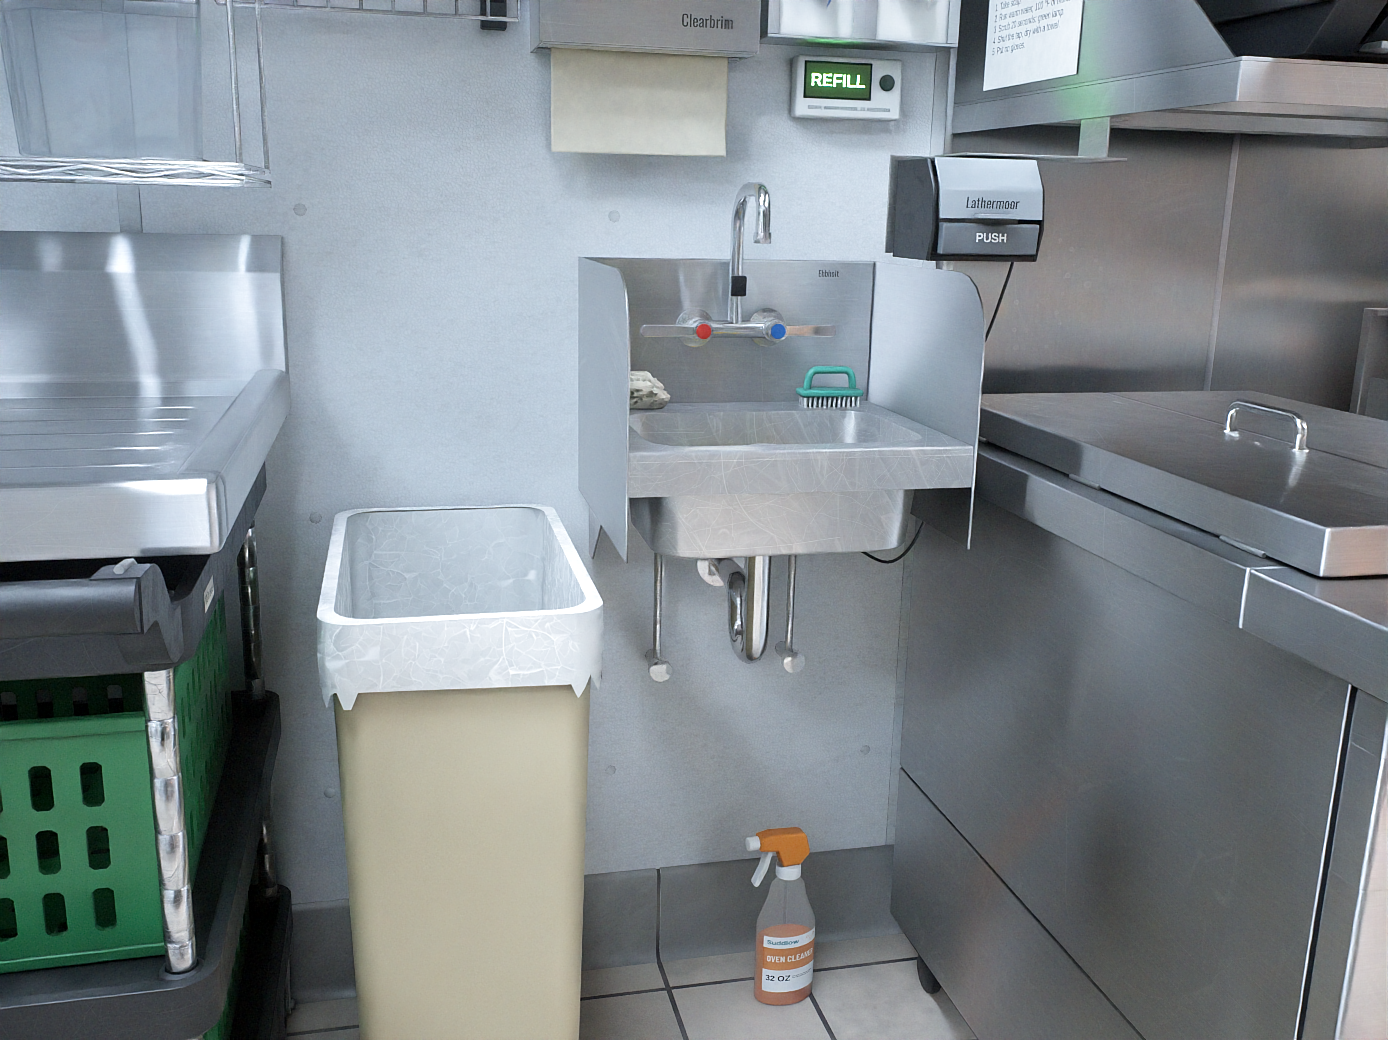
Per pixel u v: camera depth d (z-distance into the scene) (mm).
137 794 1095
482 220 1663
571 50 1597
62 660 970
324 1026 1793
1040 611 1461
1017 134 1802
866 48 1709
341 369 1666
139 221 1566
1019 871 1534
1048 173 1827
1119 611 1299
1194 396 1758
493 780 1322
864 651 1944
